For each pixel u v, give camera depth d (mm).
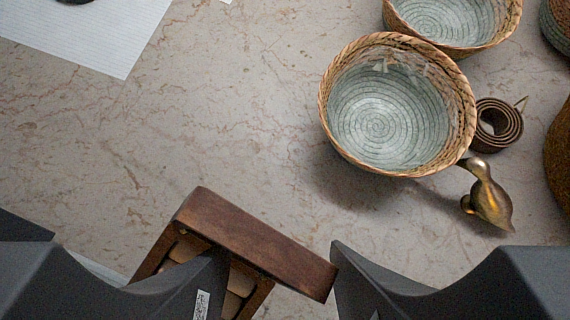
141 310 64
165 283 86
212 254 119
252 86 568
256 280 172
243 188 512
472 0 604
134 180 509
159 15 604
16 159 510
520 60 610
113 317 54
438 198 522
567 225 518
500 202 451
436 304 57
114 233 483
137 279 165
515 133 526
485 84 591
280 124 549
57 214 488
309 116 556
